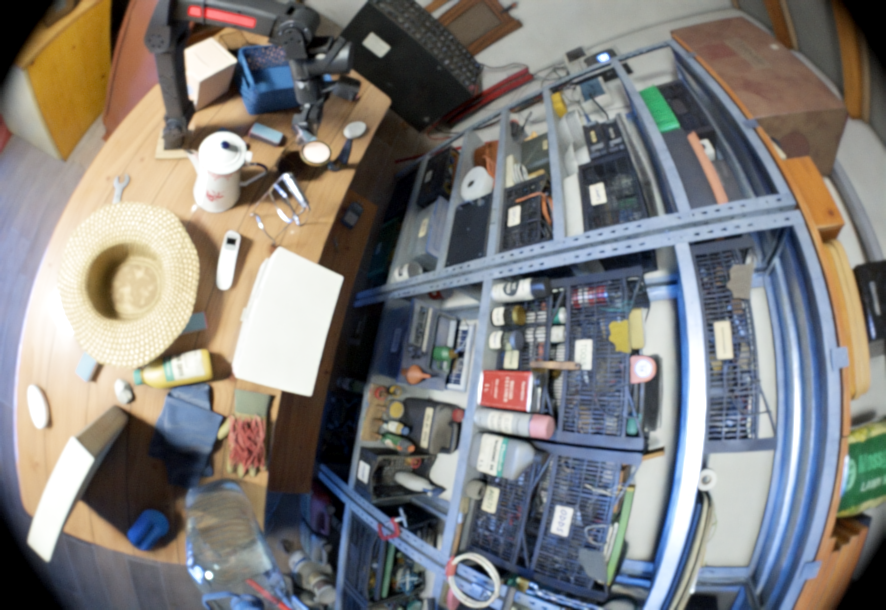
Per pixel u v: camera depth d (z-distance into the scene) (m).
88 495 0.175
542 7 1.329
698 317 0.470
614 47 1.225
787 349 0.438
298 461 0.899
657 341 0.826
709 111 0.685
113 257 0.326
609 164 0.792
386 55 1.448
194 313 0.473
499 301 0.931
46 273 0.185
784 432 0.385
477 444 0.765
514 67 1.924
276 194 0.662
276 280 0.470
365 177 1.778
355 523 1.032
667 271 0.867
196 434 0.434
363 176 1.766
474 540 0.698
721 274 0.463
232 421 0.506
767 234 0.500
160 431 0.378
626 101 1.197
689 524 0.343
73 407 0.215
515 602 0.473
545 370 0.761
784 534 0.197
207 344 0.506
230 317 0.556
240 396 0.534
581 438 0.634
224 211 0.554
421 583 0.991
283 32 0.258
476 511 0.743
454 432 1.152
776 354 0.479
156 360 0.380
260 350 0.433
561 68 1.711
